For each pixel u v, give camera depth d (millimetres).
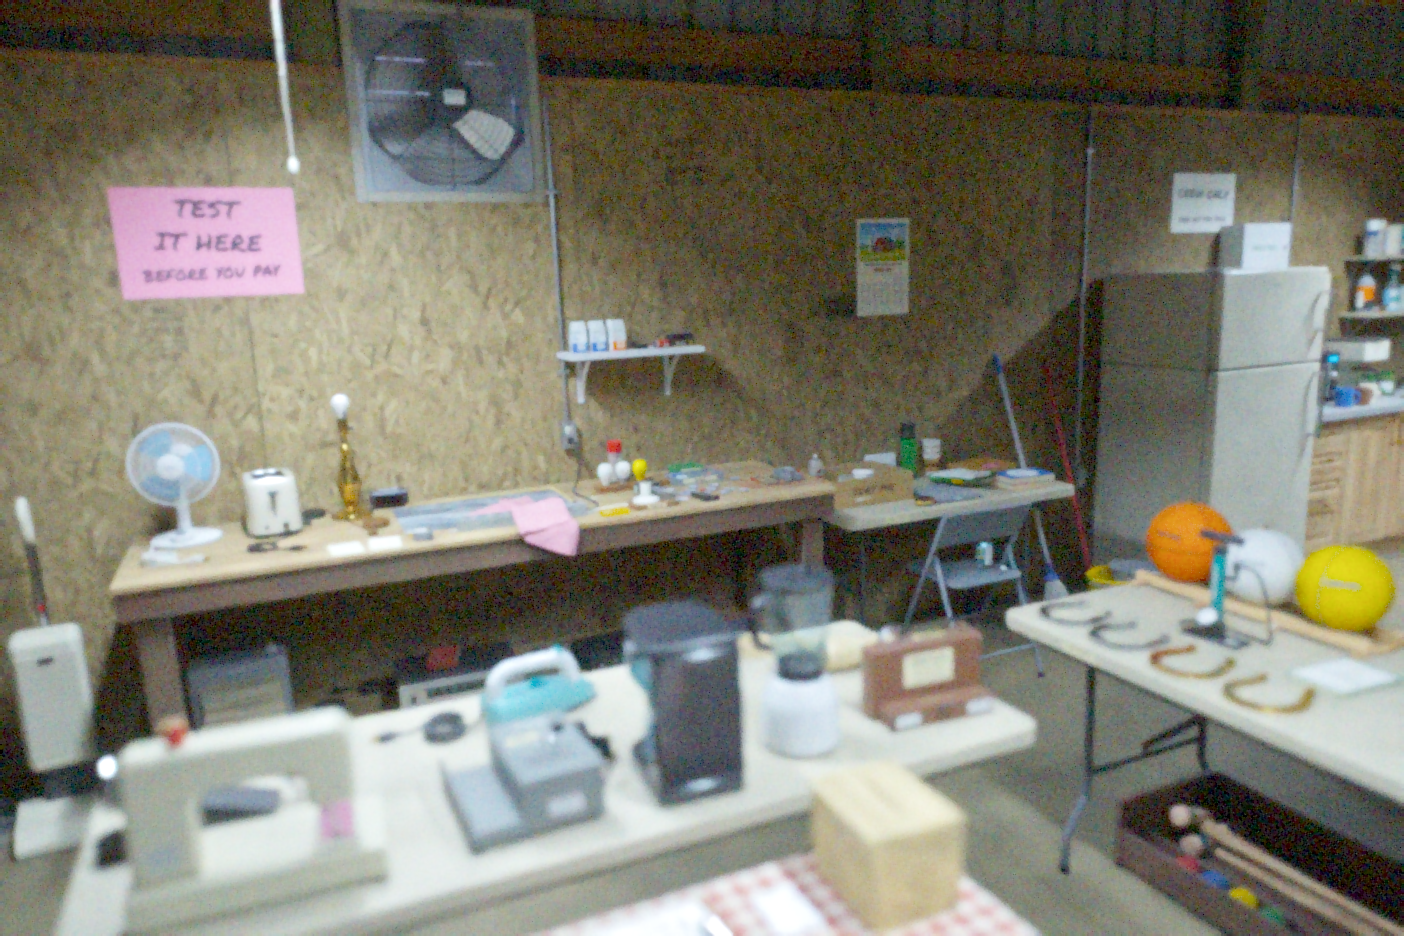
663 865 2926
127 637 3474
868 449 4652
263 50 3475
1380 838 2934
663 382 4162
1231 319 4481
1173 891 2666
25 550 3184
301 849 1633
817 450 4535
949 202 4613
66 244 3211
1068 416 5140
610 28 3927
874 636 2491
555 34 3843
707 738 1833
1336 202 5730
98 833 1820
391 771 2014
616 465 3830
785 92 4176
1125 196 5055
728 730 1847
